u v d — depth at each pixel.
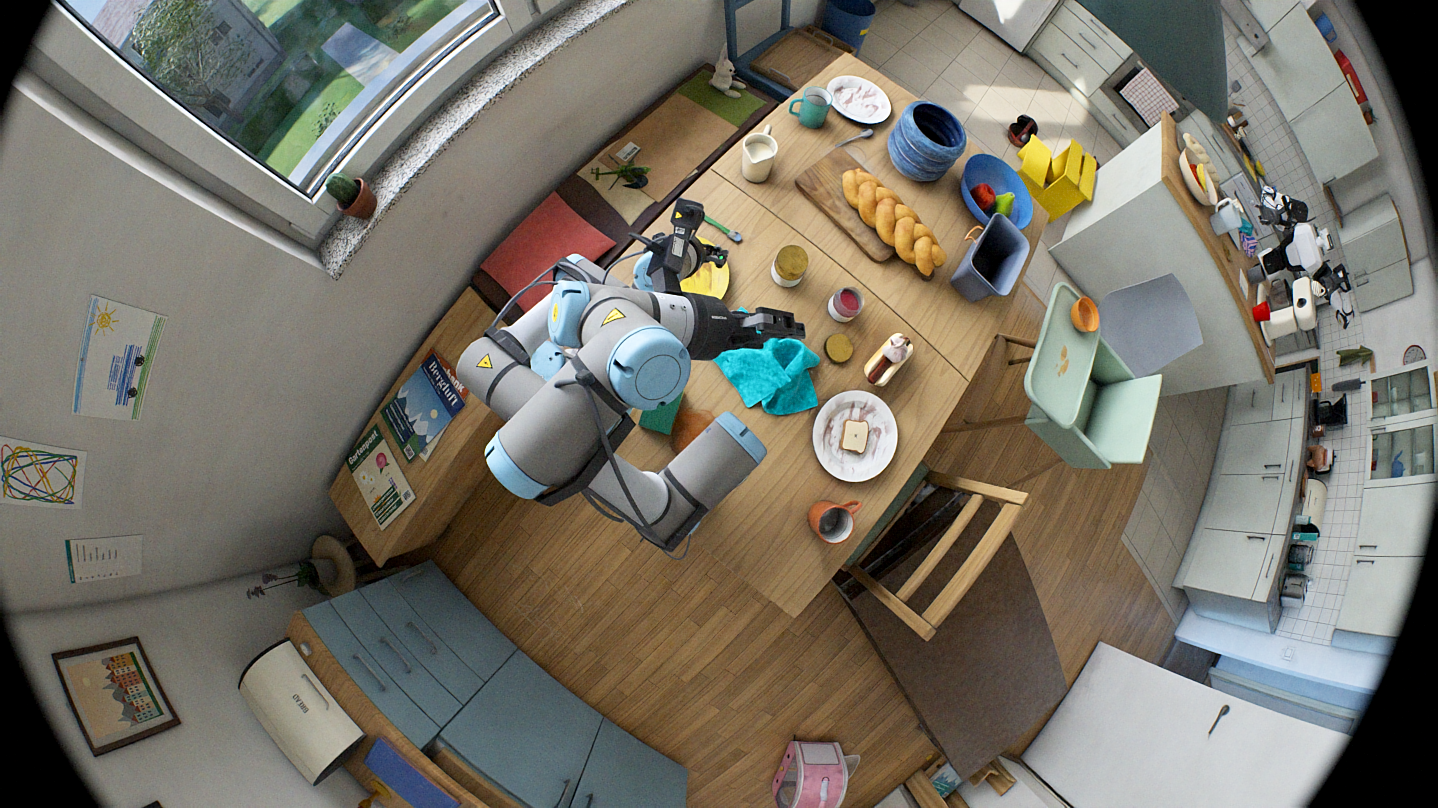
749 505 0.870
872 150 1.012
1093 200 1.476
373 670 0.757
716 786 1.351
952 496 1.422
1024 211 0.932
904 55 1.982
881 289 0.946
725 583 1.534
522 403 0.474
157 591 0.406
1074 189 1.498
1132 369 1.209
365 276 0.880
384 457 1.164
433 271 1.111
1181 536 1.470
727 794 1.340
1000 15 1.869
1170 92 1.218
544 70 0.913
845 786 1.111
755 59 1.375
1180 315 0.963
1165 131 0.923
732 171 0.997
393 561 1.527
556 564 1.544
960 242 0.969
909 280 0.950
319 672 0.662
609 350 0.309
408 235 0.934
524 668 1.322
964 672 1.046
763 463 0.884
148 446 0.379
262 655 0.555
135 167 0.180
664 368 0.308
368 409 1.194
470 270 1.264
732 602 1.520
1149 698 0.823
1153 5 0.086
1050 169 1.754
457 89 0.826
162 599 0.413
